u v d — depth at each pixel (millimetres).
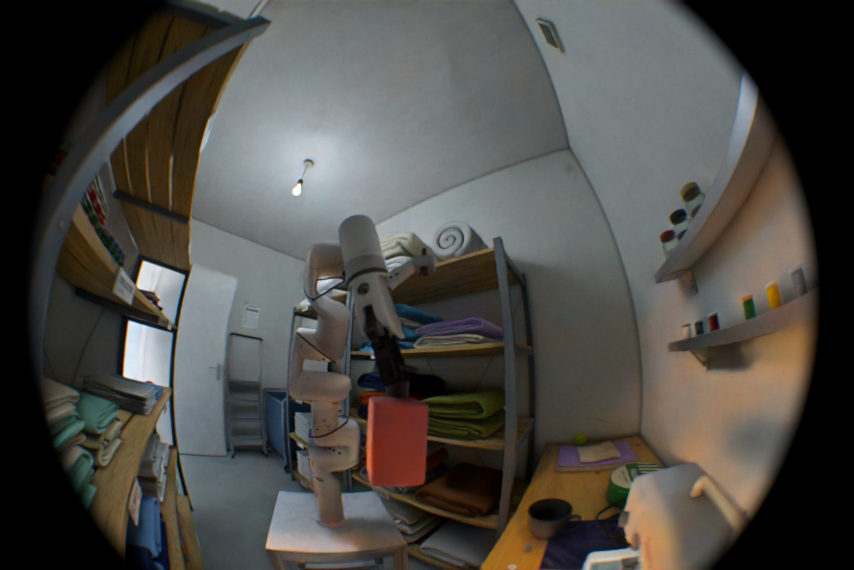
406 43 666
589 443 802
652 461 398
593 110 543
